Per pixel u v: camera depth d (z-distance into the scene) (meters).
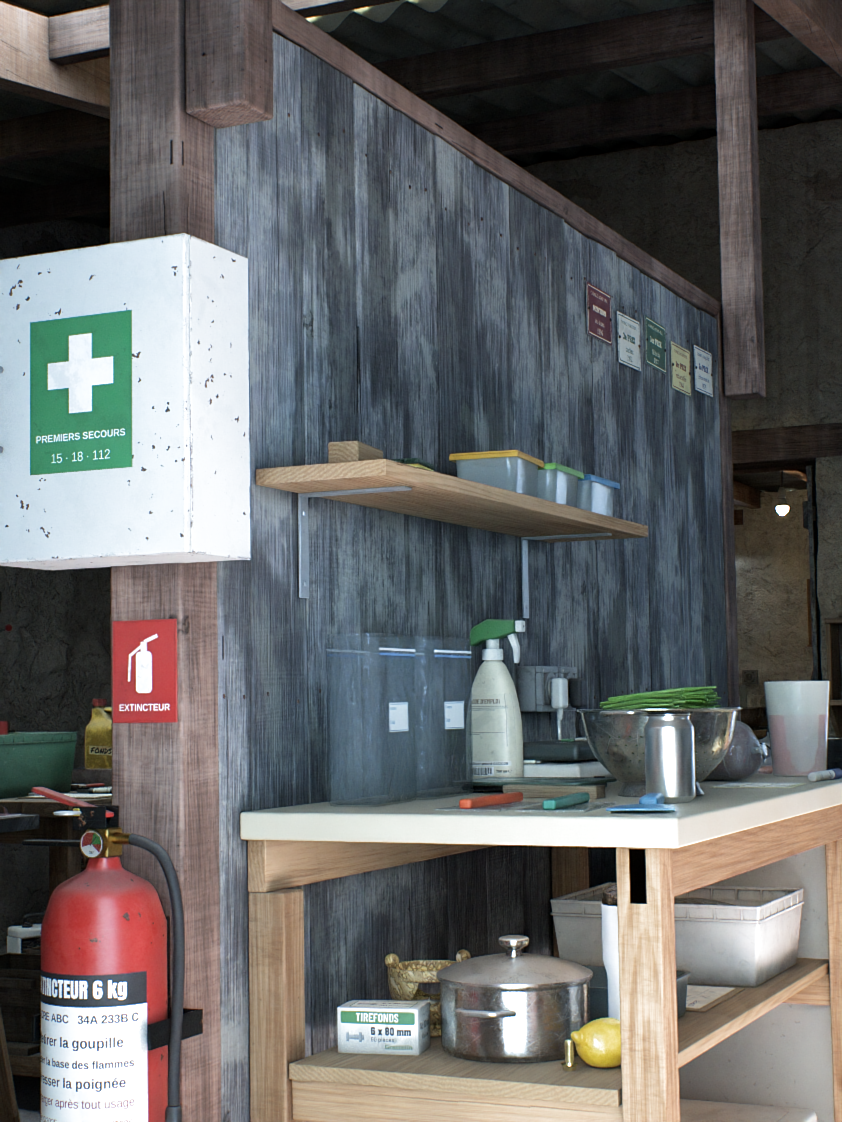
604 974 2.740
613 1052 2.275
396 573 2.857
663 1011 2.149
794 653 10.563
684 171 7.707
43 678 8.308
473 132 7.058
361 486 2.504
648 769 2.439
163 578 2.296
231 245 2.445
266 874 2.390
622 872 2.180
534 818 2.211
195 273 2.169
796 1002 3.194
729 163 4.640
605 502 3.317
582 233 3.756
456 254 3.133
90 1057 2.107
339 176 2.745
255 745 2.440
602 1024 2.290
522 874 3.272
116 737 2.311
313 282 2.654
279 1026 2.365
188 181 2.346
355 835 2.313
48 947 2.145
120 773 2.305
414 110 2.998
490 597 3.199
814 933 3.317
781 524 10.642
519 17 5.580
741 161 4.626
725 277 4.625
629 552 3.902
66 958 2.124
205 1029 2.286
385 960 2.560
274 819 2.365
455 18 5.569
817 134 7.476
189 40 2.337
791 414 7.446
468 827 2.247
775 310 7.504
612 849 3.710
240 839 2.393
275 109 2.575
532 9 5.581
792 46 6.343
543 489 3.230
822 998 3.175
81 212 7.695
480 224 3.240
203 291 2.184
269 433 2.515
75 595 8.551
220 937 2.337
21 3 5.048
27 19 5.051
